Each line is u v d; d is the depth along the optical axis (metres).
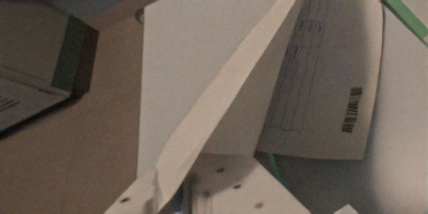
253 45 0.223
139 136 0.257
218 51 0.289
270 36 0.209
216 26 0.308
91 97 1.405
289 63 0.259
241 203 0.068
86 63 1.488
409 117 0.212
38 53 1.292
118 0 1.589
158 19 0.336
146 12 0.348
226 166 0.083
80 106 1.390
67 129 1.332
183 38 0.310
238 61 0.226
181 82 0.278
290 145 0.216
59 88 1.301
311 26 0.274
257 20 0.299
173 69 0.289
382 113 0.218
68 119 1.363
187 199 0.080
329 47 0.260
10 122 1.295
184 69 0.286
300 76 0.250
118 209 0.068
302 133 0.220
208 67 0.281
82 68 1.454
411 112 0.214
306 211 0.064
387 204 0.186
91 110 1.361
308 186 0.202
